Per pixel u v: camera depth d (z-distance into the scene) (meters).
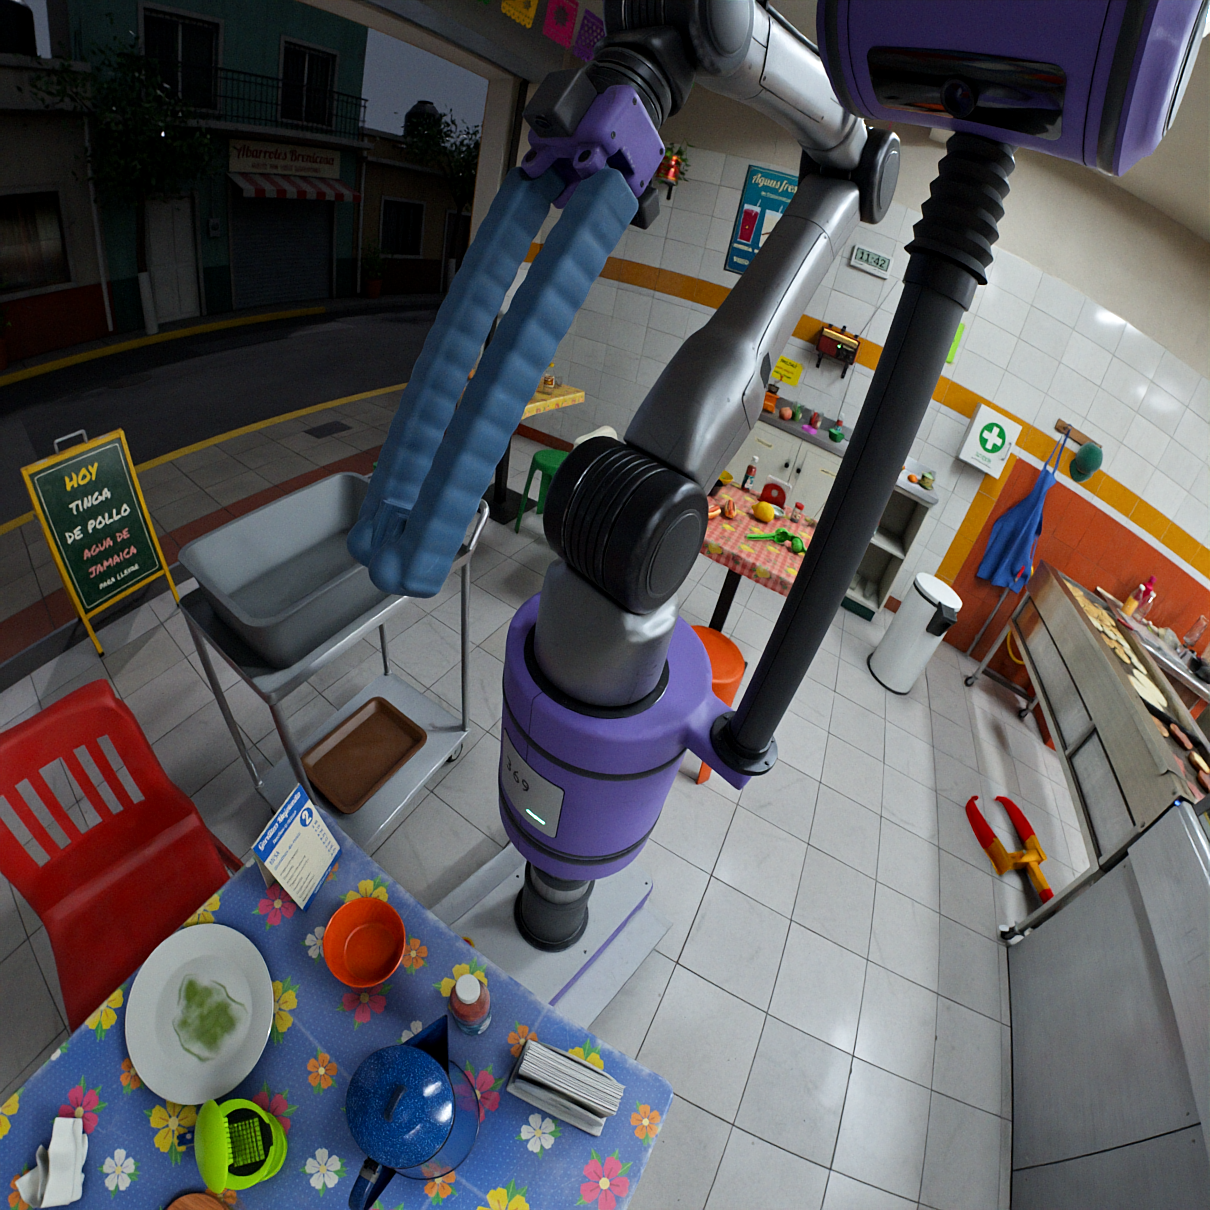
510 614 2.368
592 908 1.181
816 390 2.968
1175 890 0.828
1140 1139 0.579
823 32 0.211
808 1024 1.231
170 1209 0.256
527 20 1.616
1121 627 1.988
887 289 2.465
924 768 2.181
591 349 3.580
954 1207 0.813
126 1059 0.344
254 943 0.515
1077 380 2.095
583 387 3.762
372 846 1.375
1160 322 1.676
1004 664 3.054
